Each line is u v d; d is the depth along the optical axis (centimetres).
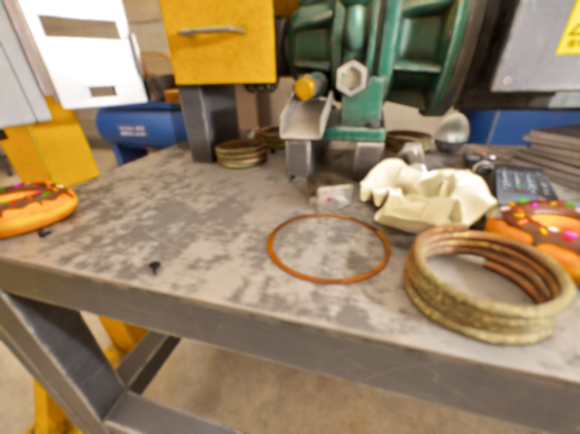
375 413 69.0
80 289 25.6
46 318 36.0
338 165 48.1
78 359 41.1
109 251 26.6
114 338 81.1
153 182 43.0
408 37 33.6
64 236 29.3
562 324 17.9
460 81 32.7
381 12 32.6
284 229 29.4
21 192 32.7
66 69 35.7
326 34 36.3
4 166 235.1
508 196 30.2
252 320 20.5
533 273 19.8
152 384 76.9
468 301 16.0
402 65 34.3
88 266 24.6
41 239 28.8
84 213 34.0
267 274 23.0
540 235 21.1
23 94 32.4
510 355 16.1
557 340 16.8
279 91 236.0
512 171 37.1
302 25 36.6
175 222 31.4
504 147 55.5
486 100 36.3
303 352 20.7
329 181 33.4
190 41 38.9
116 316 26.3
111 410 48.1
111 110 227.6
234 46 37.6
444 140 50.5
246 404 71.7
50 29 266.3
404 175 35.6
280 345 21.1
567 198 34.2
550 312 14.9
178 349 86.4
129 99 41.7
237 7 35.2
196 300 20.9
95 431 50.5
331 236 27.9
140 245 27.3
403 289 21.0
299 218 30.9
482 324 16.3
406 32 33.5
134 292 23.2
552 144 38.8
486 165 39.6
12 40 30.8
